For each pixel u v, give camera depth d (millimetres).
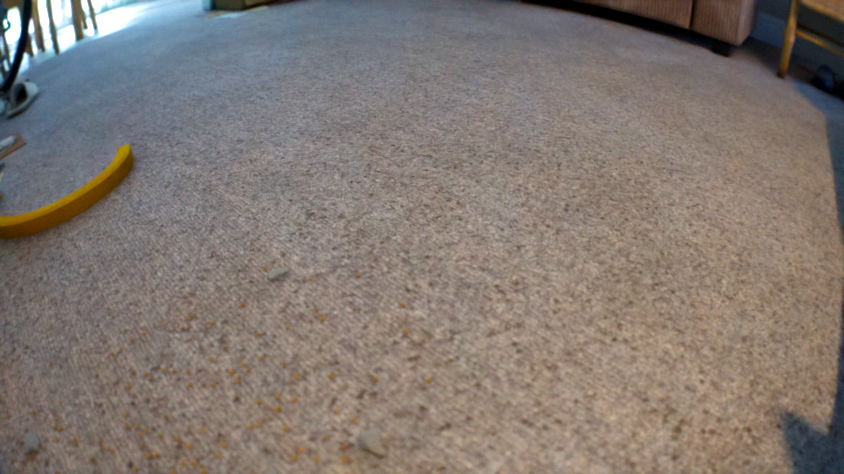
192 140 707
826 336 333
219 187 580
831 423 256
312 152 647
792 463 240
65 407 301
